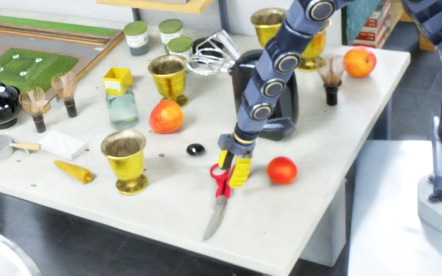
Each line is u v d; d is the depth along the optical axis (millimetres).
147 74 1947
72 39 2147
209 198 1505
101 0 2013
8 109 1838
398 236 1465
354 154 1528
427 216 1463
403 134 2725
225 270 2400
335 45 1847
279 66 1274
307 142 1573
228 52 1940
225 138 1407
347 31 1958
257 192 1486
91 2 2268
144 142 1529
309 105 1675
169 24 1977
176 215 1488
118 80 1865
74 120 1853
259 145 1603
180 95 1820
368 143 1707
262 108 1337
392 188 1574
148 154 1670
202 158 1613
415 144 1667
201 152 1612
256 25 1803
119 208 1545
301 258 2362
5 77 1999
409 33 3245
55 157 1745
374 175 1618
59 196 1624
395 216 1509
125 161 1517
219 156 1501
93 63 2038
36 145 1741
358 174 1633
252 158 1574
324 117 1628
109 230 2683
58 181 1668
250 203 1465
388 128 1837
